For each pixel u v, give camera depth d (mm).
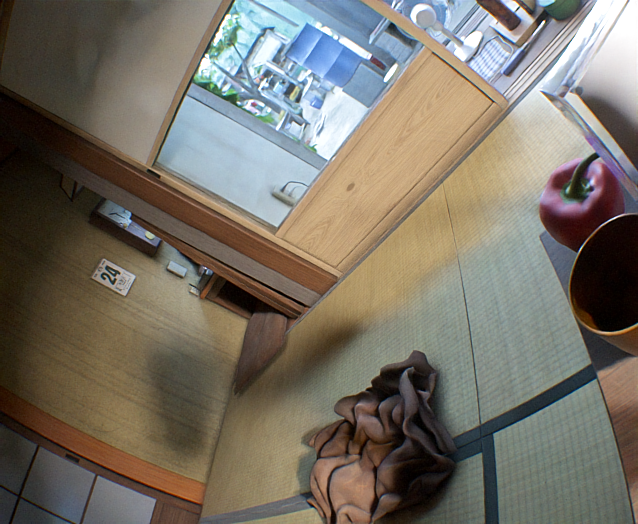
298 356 1749
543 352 689
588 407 540
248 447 1721
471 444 728
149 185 1549
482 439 711
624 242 228
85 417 1808
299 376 1636
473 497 645
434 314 1068
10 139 1457
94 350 2061
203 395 2279
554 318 703
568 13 1026
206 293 2637
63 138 1434
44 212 2351
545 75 1057
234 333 2668
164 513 1746
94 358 2033
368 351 1273
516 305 815
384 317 1291
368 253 1636
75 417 1775
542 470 553
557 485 510
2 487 1336
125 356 2151
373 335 1295
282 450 1427
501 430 682
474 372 832
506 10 1409
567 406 580
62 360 1912
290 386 1664
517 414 669
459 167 1308
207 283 2626
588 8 953
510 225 952
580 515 439
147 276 2554
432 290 1130
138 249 2626
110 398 1953
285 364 1835
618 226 221
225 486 1716
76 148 1462
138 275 2519
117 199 1620
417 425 877
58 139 1439
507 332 802
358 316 1451
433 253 1216
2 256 2006
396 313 1240
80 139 1450
